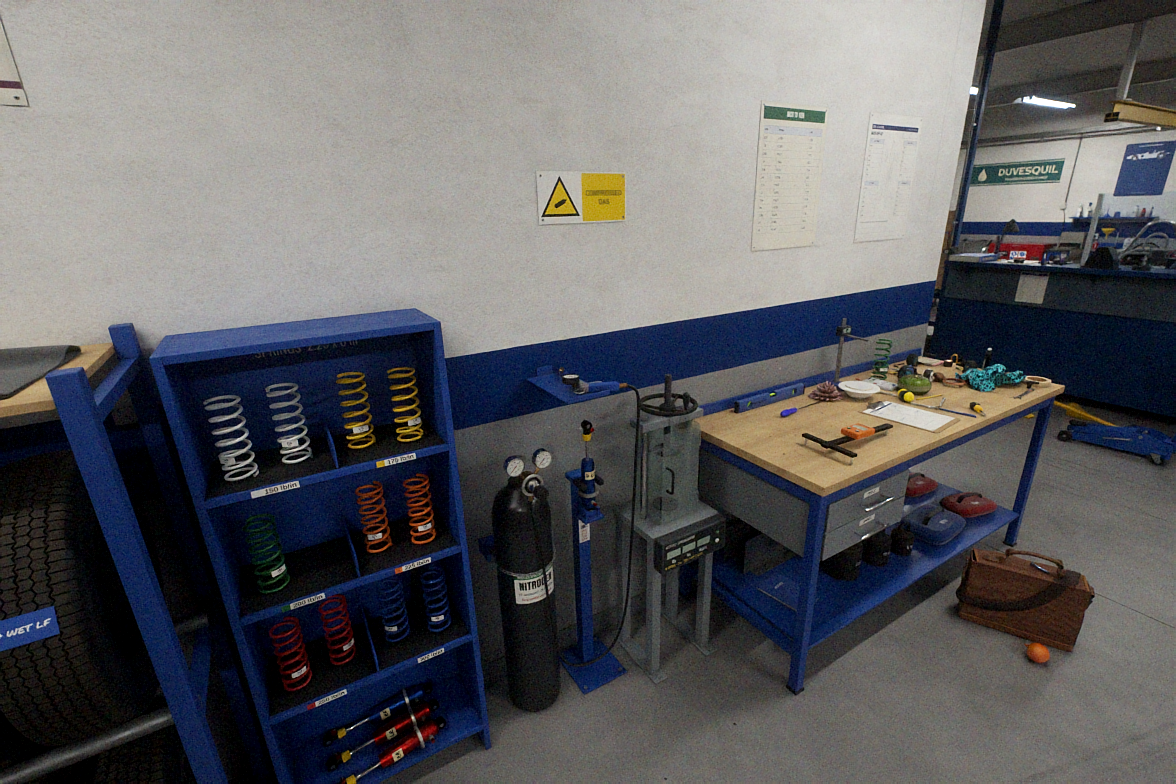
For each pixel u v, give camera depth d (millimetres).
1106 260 4316
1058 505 3244
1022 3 5088
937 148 2718
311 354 1474
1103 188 9090
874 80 2349
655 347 2111
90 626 911
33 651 856
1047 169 9669
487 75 1526
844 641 2282
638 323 2037
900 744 1843
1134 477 3541
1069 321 4664
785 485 1888
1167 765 1751
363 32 1349
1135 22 4857
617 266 1921
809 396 2540
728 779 1746
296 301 1430
